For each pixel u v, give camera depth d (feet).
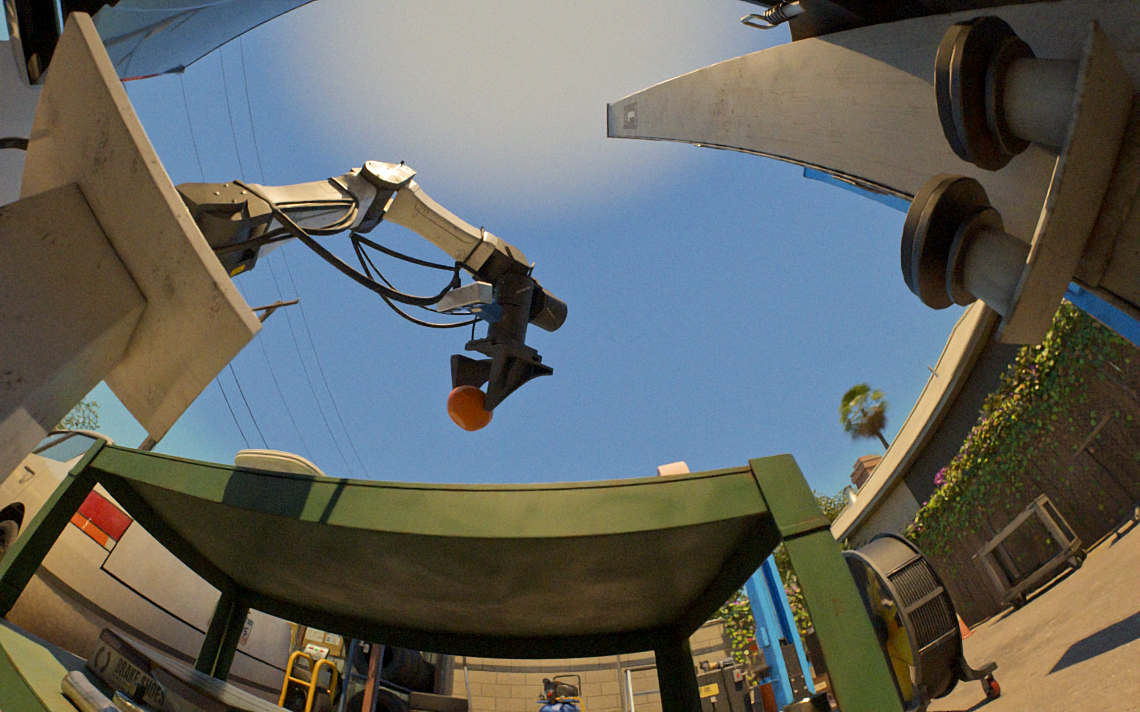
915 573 3.455
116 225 0.314
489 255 1.853
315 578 1.231
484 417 1.559
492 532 0.718
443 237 1.762
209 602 3.224
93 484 0.742
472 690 12.040
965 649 4.616
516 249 1.967
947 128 0.397
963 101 0.312
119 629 1.631
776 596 9.765
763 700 8.692
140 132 0.257
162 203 0.322
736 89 1.819
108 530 2.080
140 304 0.394
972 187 0.432
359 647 10.017
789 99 1.341
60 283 0.228
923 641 2.644
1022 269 0.324
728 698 9.173
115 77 0.185
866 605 4.350
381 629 1.590
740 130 1.931
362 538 0.957
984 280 0.428
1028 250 0.312
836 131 1.096
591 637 1.618
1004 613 4.971
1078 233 0.223
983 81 0.268
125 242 0.337
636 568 1.077
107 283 0.322
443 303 1.627
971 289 0.486
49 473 2.106
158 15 1.086
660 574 1.126
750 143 1.857
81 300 0.269
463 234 1.775
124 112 0.220
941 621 2.660
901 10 0.543
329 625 1.549
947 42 0.276
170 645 2.217
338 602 1.414
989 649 3.209
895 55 0.622
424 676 11.339
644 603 1.311
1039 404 5.528
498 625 1.449
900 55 0.601
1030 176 0.338
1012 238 0.351
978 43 0.223
